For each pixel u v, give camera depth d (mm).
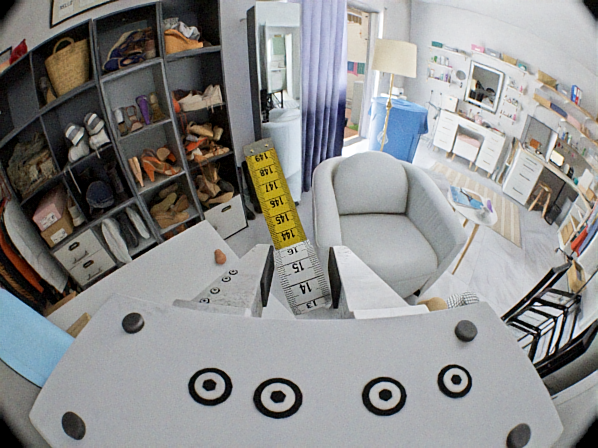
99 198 914
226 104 1205
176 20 837
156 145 1299
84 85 549
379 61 1254
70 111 706
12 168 375
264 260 102
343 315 80
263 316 331
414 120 2037
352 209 1363
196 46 869
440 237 1056
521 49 1372
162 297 344
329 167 1320
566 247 1349
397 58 1164
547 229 1796
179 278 378
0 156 286
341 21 1333
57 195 735
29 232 605
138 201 1073
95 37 458
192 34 859
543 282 599
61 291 821
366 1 1771
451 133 2842
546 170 1966
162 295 347
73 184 790
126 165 948
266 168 131
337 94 1784
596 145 807
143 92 1037
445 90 2855
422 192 1250
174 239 454
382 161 1280
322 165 1321
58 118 658
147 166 1082
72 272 858
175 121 1040
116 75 664
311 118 1751
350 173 1298
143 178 1189
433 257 1060
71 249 819
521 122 2046
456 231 958
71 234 800
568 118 1179
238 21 1207
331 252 112
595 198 887
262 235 1823
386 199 1335
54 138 595
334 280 96
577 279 871
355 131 3737
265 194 130
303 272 96
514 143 2148
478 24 1687
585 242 813
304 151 1922
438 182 1781
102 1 451
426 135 3586
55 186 799
